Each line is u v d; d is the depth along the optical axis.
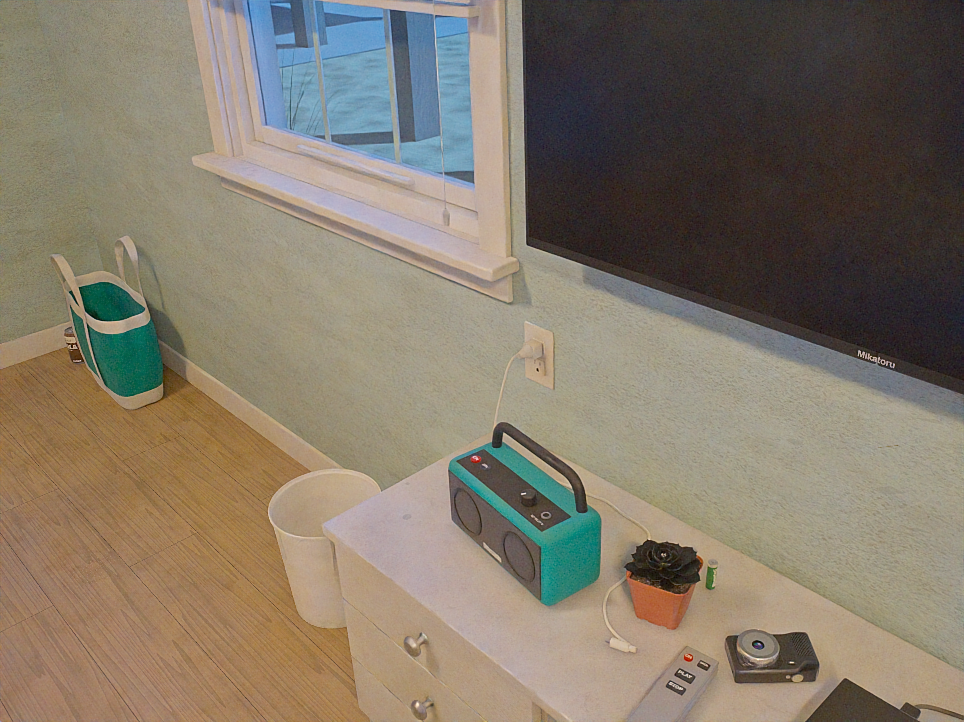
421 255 1.749
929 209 0.925
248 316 2.473
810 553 1.319
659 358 1.403
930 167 0.910
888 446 1.145
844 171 0.977
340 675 1.863
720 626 1.270
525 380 1.670
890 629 1.262
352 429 2.254
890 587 1.237
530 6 1.221
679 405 1.407
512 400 1.722
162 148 2.501
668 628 1.267
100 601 2.083
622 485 1.573
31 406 2.876
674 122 1.116
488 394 1.772
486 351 1.728
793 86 0.986
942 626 1.198
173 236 2.664
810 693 1.163
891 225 0.960
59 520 2.354
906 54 0.888
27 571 2.184
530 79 1.268
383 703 1.613
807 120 0.988
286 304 2.279
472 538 1.423
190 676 1.876
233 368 2.682
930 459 1.126
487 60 1.428
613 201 1.235
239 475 2.500
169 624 2.010
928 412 1.106
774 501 1.334
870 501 1.212
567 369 1.572
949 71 0.865
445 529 1.480
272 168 2.100
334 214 1.824
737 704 1.152
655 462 1.492
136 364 2.744
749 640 1.197
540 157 1.307
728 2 1.008
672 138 1.127
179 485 2.470
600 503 1.523
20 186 2.970
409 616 1.407
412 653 1.371
